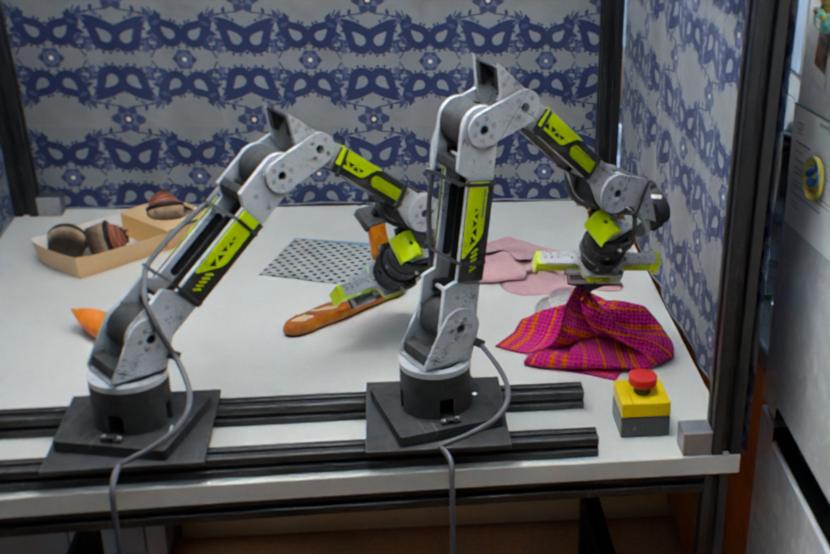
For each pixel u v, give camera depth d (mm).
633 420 1664
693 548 1746
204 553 2914
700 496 1691
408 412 1616
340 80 2347
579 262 1780
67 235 2122
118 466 1495
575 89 2414
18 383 1774
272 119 1601
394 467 1594
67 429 1567
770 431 1759
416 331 1621
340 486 1580
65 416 1624
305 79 2340
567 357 1829
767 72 1421
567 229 2366
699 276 1855
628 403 1652
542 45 2365
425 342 1637
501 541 2975
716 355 1599
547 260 1772
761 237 1504
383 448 1568
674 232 1982
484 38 2346
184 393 1654
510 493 1638
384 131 2401
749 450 2129
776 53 1403
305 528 2989
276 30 2290
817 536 1562
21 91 2281
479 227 1537
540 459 1621
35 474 1525
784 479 1697
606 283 1823
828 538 1585
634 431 1672
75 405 1650
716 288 1768
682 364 1874
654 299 2085
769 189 1495
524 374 1832
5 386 1765
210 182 2398
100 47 2266
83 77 2281
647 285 2137
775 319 1718
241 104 2341
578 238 2325
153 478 1551
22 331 1918
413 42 2332
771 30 1399
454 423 1597
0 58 2207
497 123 1494
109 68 2283
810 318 1562
